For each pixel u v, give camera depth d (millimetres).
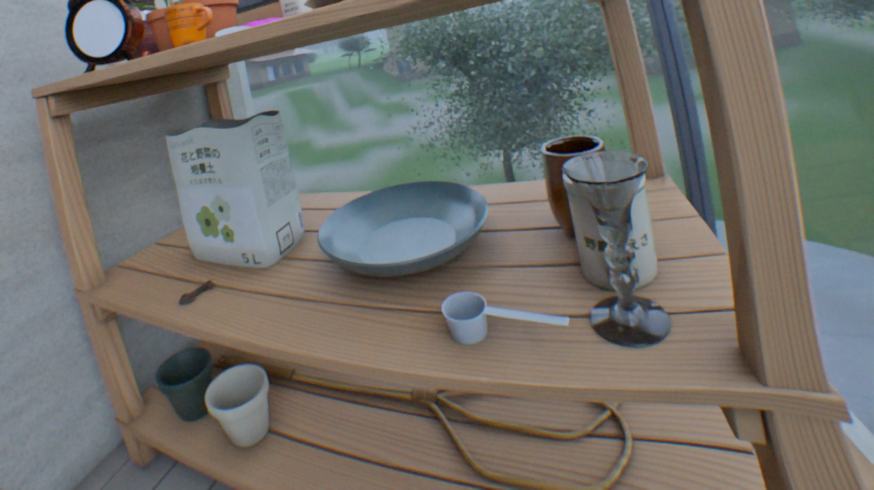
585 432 409
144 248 768
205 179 615
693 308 305
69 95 612
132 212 769
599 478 354
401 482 402
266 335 413
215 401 516
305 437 492
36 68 670
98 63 571
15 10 656
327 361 363
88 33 578
